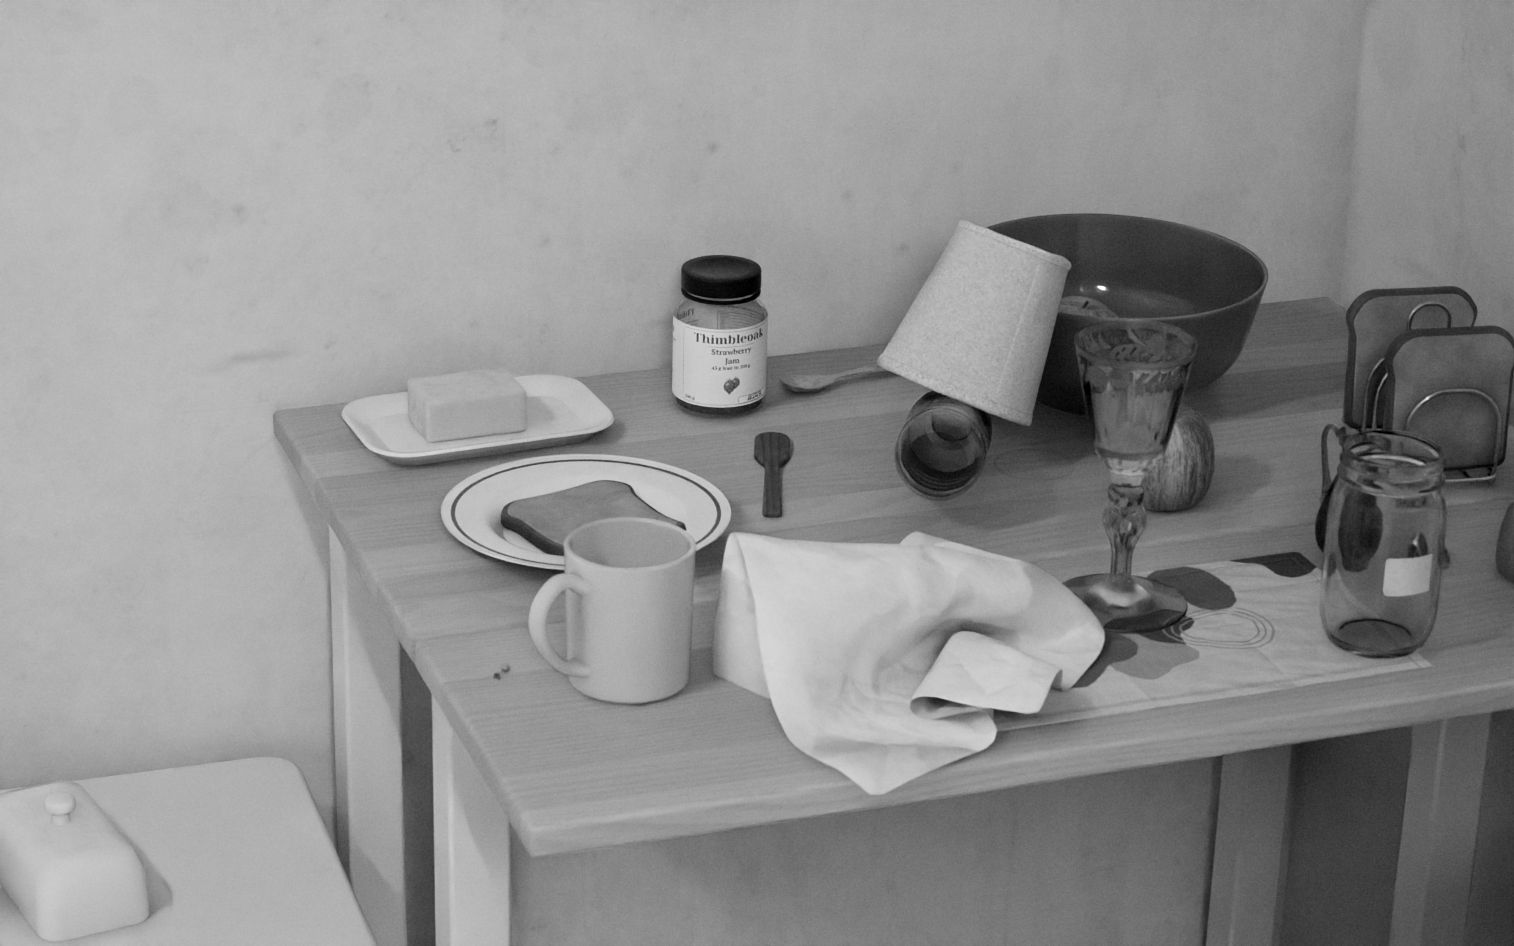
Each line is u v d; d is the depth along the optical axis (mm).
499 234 2749
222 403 2732
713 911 3033
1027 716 2245
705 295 2670
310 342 2735
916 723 2231
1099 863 3136
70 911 2535
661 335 2821
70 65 2599
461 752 2446
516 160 2730
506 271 2762
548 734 2223
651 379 2777
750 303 2730
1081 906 3148
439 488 2579
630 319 2808
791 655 2221
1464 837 2739
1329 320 2906
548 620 2378
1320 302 2945
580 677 2260
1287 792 3051
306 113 2667
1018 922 3133
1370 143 2917
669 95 2748
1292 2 2879
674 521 2471
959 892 3102
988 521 2528
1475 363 2564
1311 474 2608
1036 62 2831
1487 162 2741
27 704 2775
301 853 2664
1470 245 2780
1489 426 2583
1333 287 2990
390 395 2702
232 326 2711
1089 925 3158
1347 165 2951
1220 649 2333
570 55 2712
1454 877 2750
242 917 2575
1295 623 2371
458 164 2718
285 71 2650
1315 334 2876
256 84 2647
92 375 2692
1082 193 2886
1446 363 2561
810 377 2765
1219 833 3089
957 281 2560
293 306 2720
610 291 2794
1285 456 2639
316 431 2677
